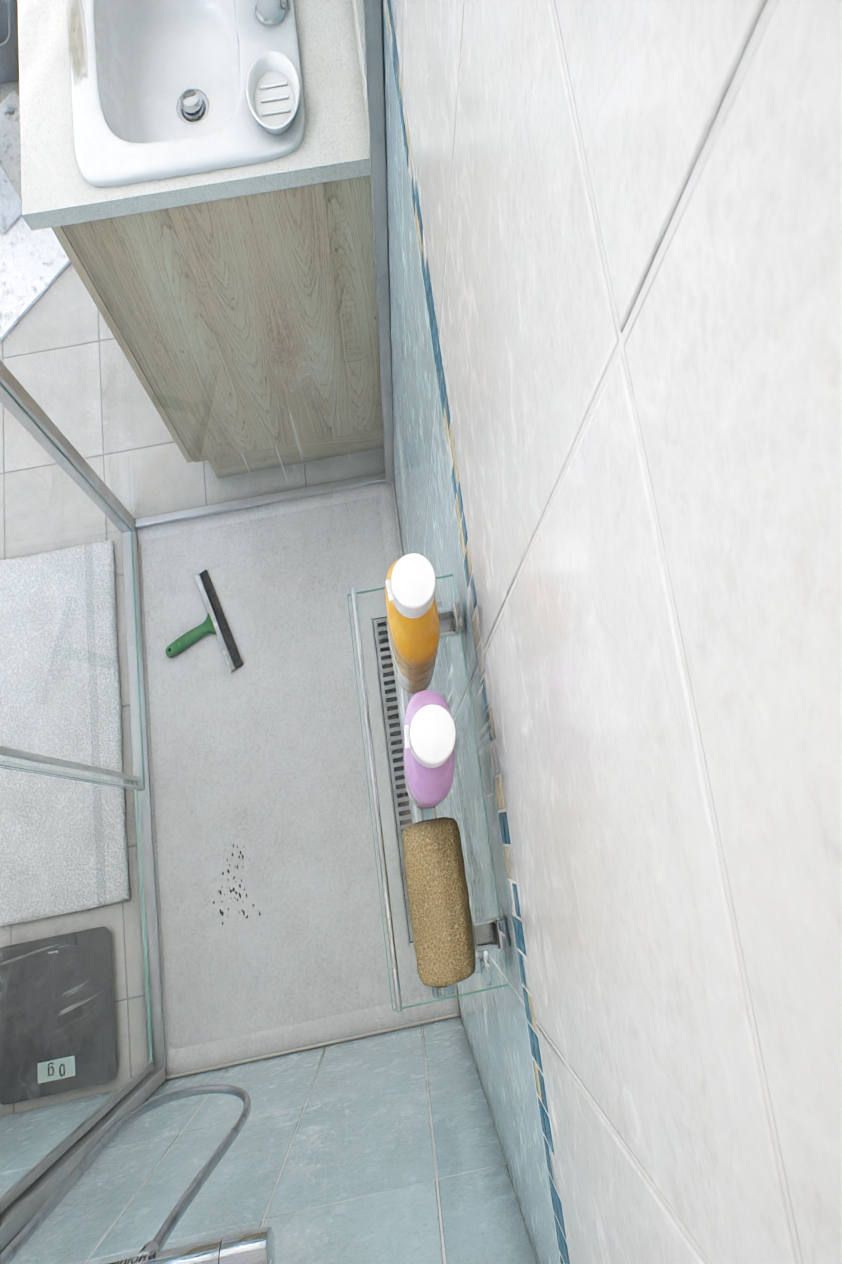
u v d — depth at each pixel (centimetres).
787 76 13.1
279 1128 124.0
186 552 194.6
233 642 189.2
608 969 32.7
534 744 44.1
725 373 16.5
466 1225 82.2
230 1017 172.3
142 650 188.2
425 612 54.1
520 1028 65.5
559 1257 57.8
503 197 35.8
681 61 16.8
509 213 35.0
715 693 18.9
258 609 191.9
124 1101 147.3
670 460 20.0
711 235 16.4
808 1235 17.2
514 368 37.8
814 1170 16.6
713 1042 21.6
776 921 17.0
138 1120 143.4
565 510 31.3
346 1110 126.0
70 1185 92.8
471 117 41.2
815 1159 16.5
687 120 16.9
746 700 17.3
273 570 194.0
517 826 54.2
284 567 194.2
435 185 58.3
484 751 68.9
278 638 190.4
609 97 21.2
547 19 26.0
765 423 15.1
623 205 21.2
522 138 31.1
